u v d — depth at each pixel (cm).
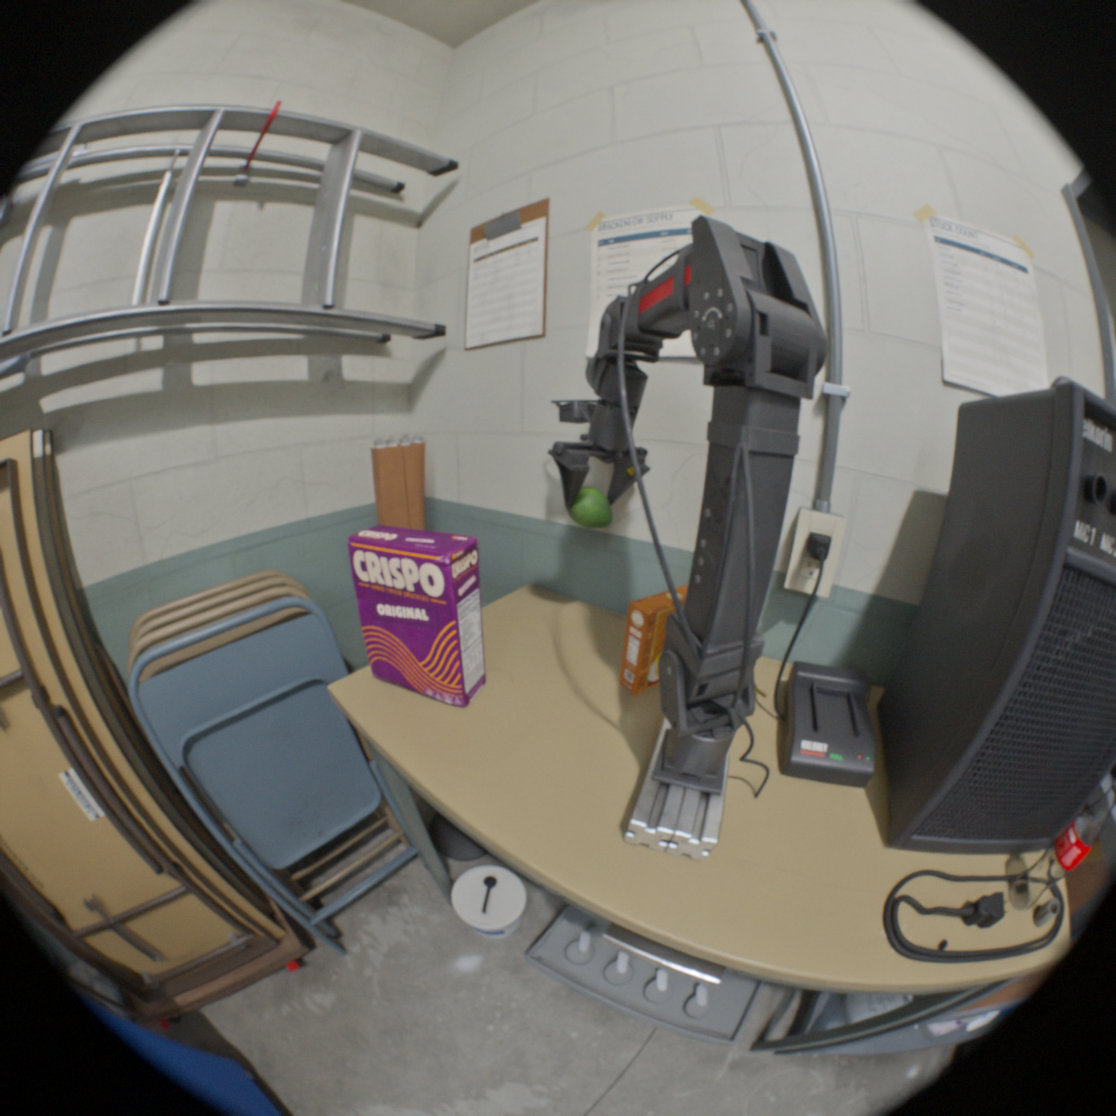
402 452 79.4
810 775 30.5
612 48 30.5
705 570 26.4
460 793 32.5
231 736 46.0
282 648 59.0
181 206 20.2
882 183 22.0
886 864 17.7
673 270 25.6
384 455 75.3
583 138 45.4
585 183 49.5
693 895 21.4
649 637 45.6
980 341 22.6
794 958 13.0
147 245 22.7
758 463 21.5
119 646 38.8
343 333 67.2
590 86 38.4
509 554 84.4
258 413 60.2
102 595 35.5
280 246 49.8
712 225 17.5
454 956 59.1
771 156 30.5
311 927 46.8
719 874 22.9
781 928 16.1
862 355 35.9
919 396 32.2
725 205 38.8
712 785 28.3
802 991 35.2
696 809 26.6
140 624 42.2
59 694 18.3
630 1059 28.7
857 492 41.7
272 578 64.9
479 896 67.7
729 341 18.7
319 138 34.6
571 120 44.5
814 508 46.3
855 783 27.7
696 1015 35.6
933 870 13.6
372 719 41.1
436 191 68.9
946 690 21.0
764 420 20.5
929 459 33.6
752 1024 30.9
